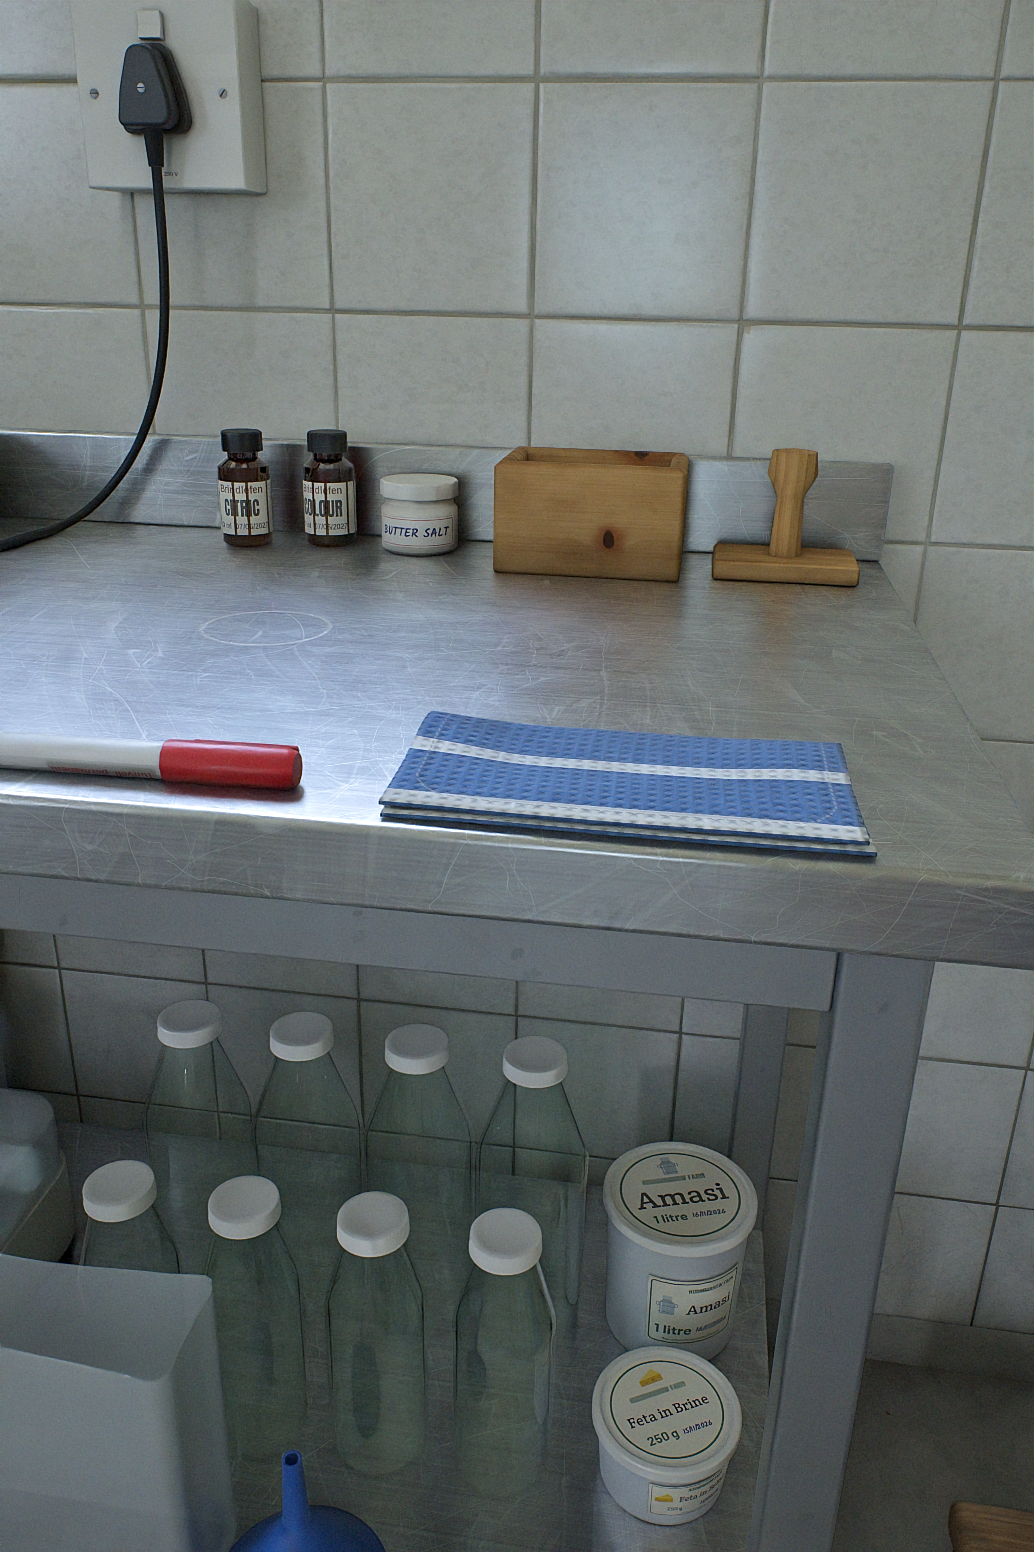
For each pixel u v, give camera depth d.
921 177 0.813
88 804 0.458
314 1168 1.148
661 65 0.812
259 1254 1.046
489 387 0.909
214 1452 0.869
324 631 0.683
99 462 0.950
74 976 1.181
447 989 1.120
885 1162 0.504
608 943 0.491
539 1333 0.973
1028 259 0.822
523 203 0.857
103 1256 1.040
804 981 0.483
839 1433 0.566
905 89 0.796
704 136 0.824
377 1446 0.876
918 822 0.454
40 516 0.976
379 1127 1.194
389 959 0.510
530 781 0.466
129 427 0.963
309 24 0.835
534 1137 1.169
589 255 0.863
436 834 0.440
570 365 0.894
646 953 0.490
